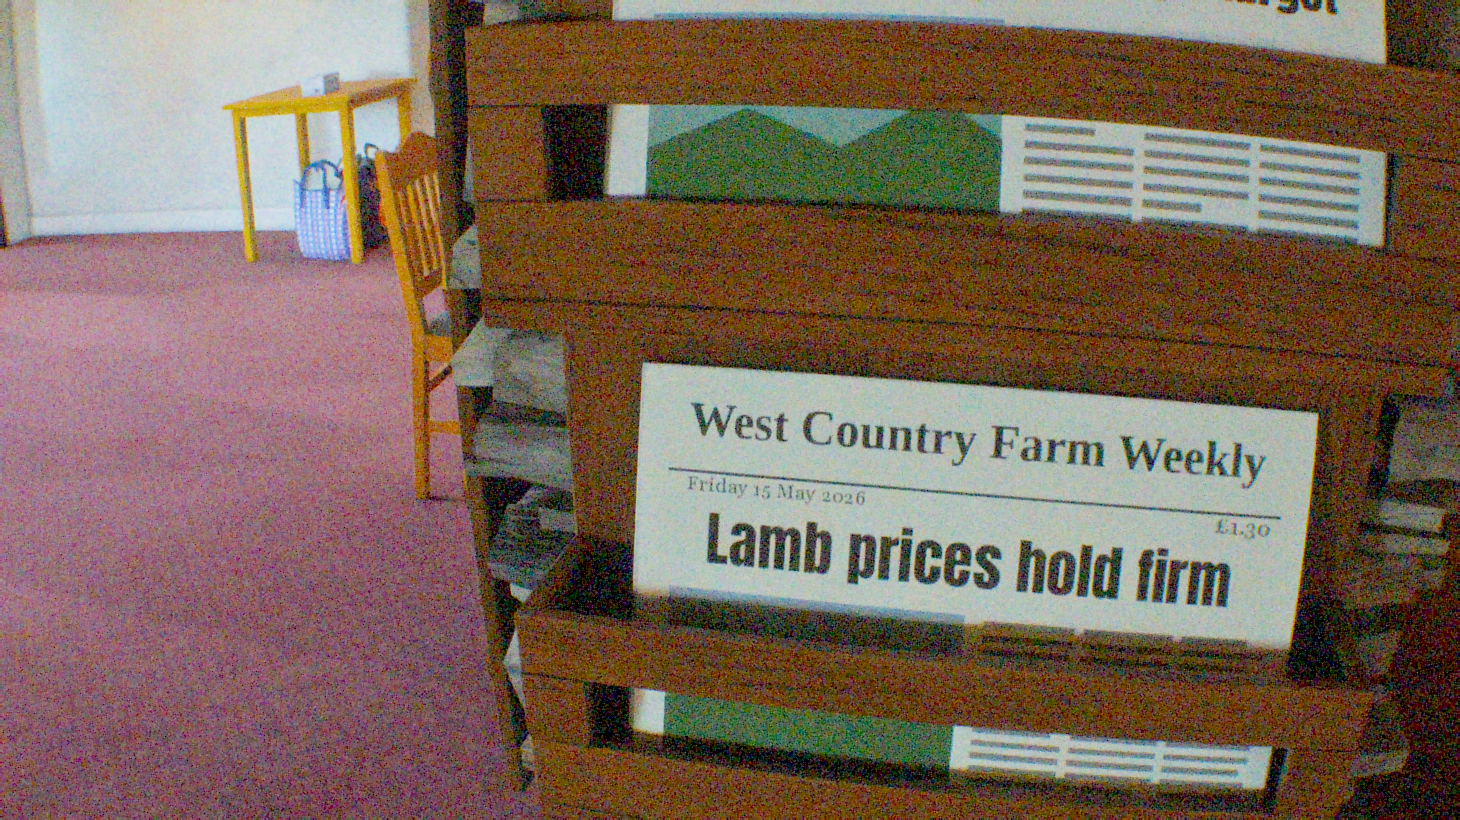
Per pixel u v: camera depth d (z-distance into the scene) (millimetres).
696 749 533
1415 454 483
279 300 4550
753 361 518
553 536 638
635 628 494
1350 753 436
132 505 2835
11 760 1833
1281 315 382
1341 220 383
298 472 3020
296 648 2244
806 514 511
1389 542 514
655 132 437
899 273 411
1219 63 357
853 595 510
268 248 5404
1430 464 485
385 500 2863
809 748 520
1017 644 495
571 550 557
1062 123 403
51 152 5975
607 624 497
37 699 2019
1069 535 487
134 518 2765
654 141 438
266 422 3350
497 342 615
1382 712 579
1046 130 405
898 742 511
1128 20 392
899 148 418
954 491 496
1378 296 370
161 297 4698
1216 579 473
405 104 5255
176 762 1881
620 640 496
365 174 5167
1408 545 511
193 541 2656
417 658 2223
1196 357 396
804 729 520
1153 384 479
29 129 5961
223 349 3999
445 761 1931
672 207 421
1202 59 358
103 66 5683
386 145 5477
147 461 3096
